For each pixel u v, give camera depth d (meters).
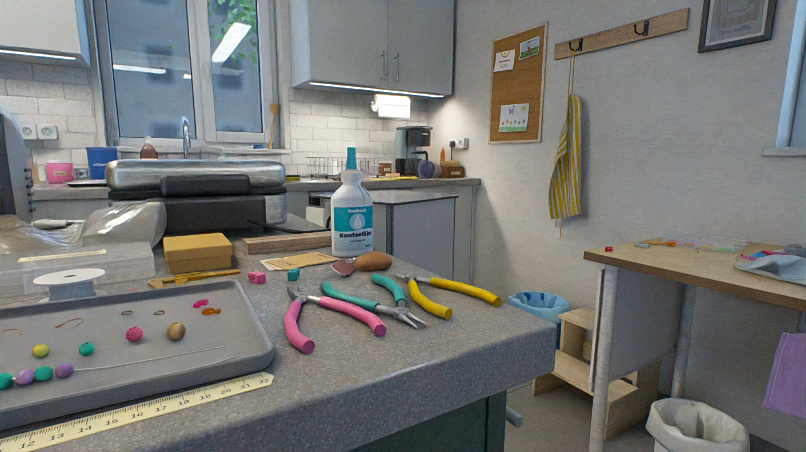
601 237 1.915
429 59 2.590
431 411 0.260
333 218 0.513
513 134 2.318
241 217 0.625
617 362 1.393
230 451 0.197
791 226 1.338
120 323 0.302
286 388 0.225
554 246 2.148
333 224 0.514
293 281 0.418
